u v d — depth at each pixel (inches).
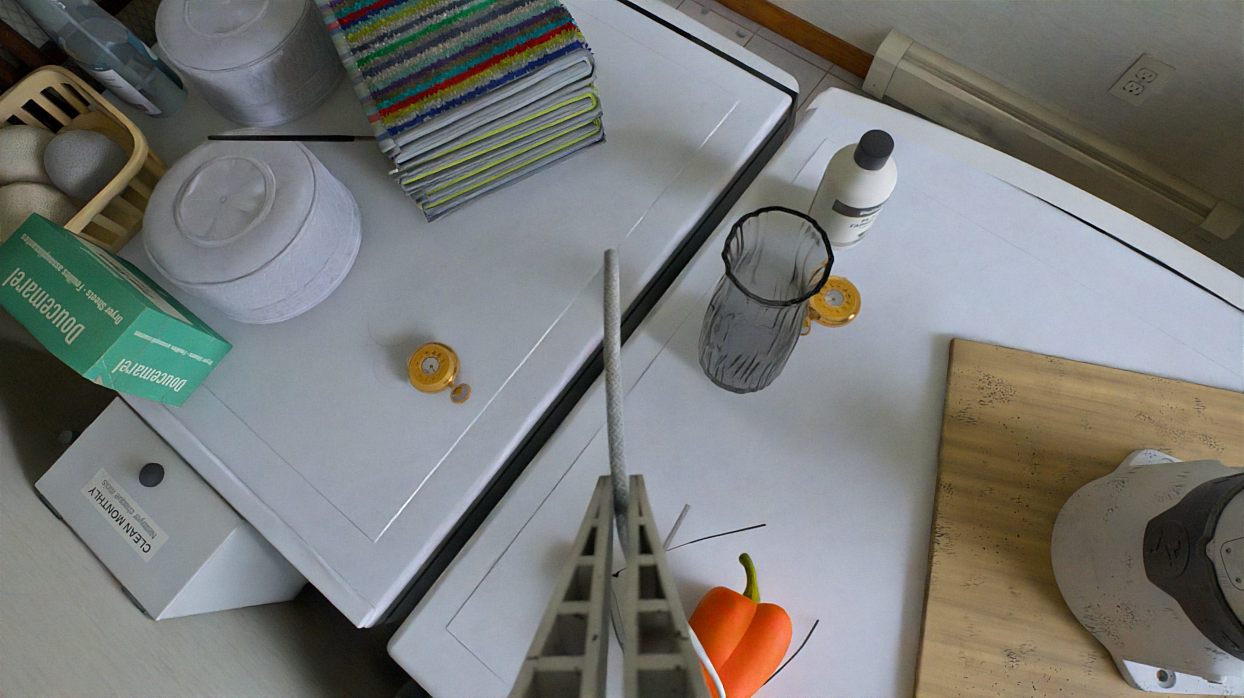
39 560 21.23
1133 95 52.79
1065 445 20.53
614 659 20.08
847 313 22.23
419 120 20.92
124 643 20.67
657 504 21.36
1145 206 57.75
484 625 20.68
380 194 26.03
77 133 24.68
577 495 21.66
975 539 19.93
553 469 22.02
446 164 22.83
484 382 23.34
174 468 23.89
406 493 22.38
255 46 24.43
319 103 27.43
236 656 24.22
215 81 24.93
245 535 23.99
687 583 20.57
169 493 23.62
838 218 21.26
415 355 23.28
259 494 22.82
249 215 22.08
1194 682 18.00
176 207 22.43
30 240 21.55
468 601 20.93
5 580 19.41
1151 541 16.05
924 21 60.01
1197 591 14.59
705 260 23.84
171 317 21.54
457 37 21.78
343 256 24.53
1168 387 20.80
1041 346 21.88
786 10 69.63
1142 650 17.36
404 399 23.39
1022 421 20.86
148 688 19.70
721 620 17.54
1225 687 17.90
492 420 22.94
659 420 22.18
